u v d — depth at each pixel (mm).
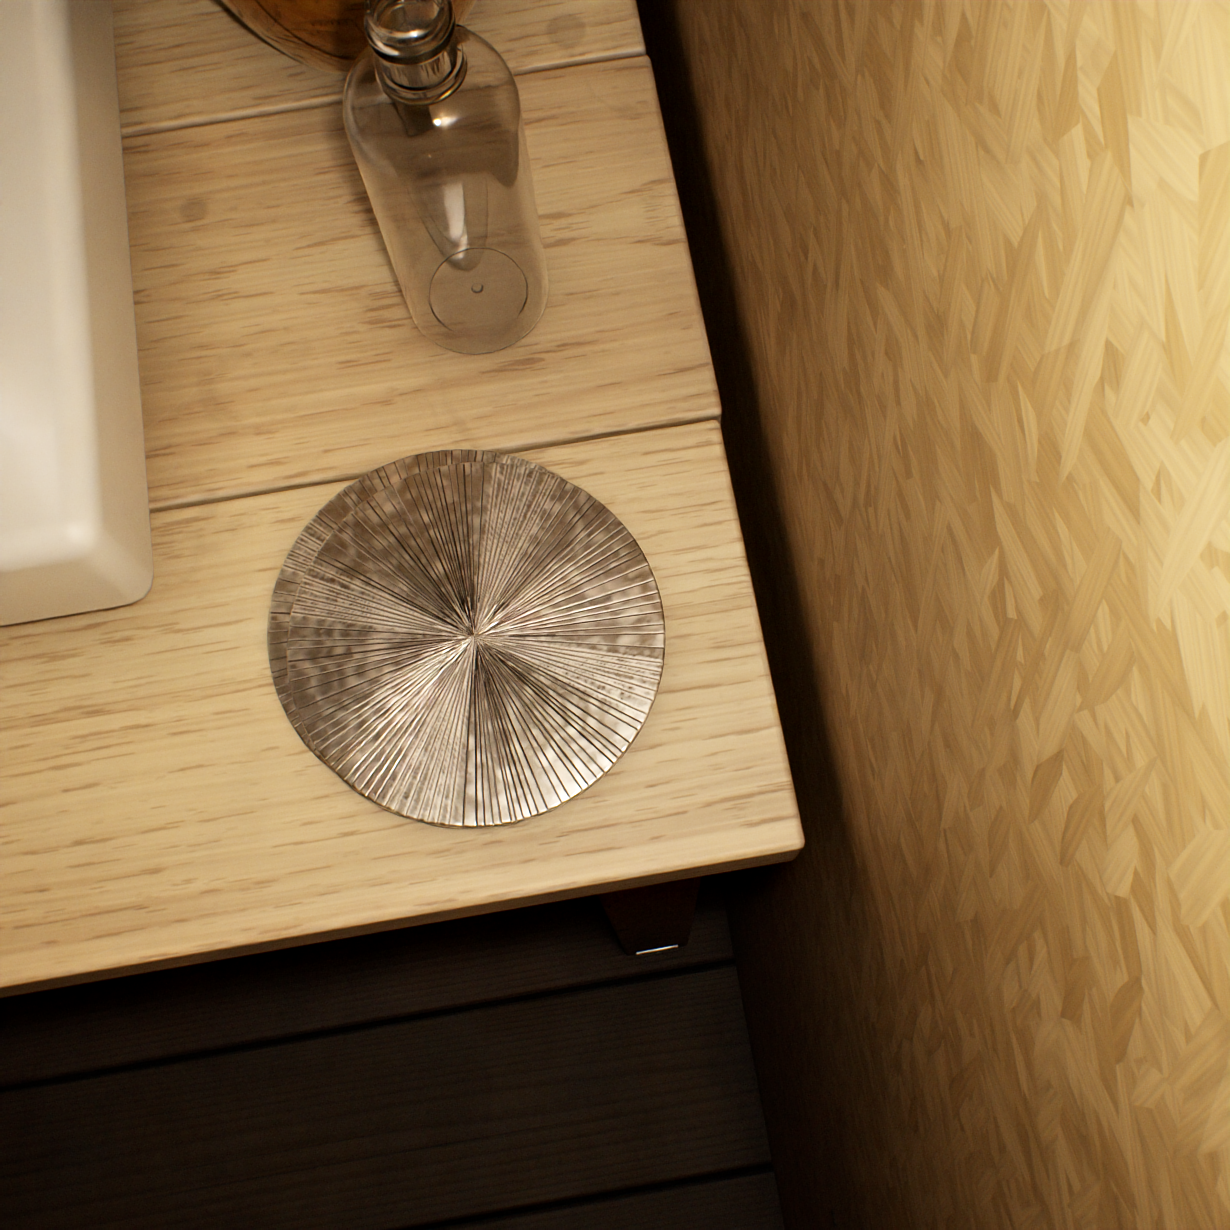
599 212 426
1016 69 157
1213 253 119
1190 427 128
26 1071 994
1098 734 167
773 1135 897
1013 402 177
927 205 201
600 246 423
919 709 262
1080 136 142
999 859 222
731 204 393
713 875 1021
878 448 259
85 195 376
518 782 370
